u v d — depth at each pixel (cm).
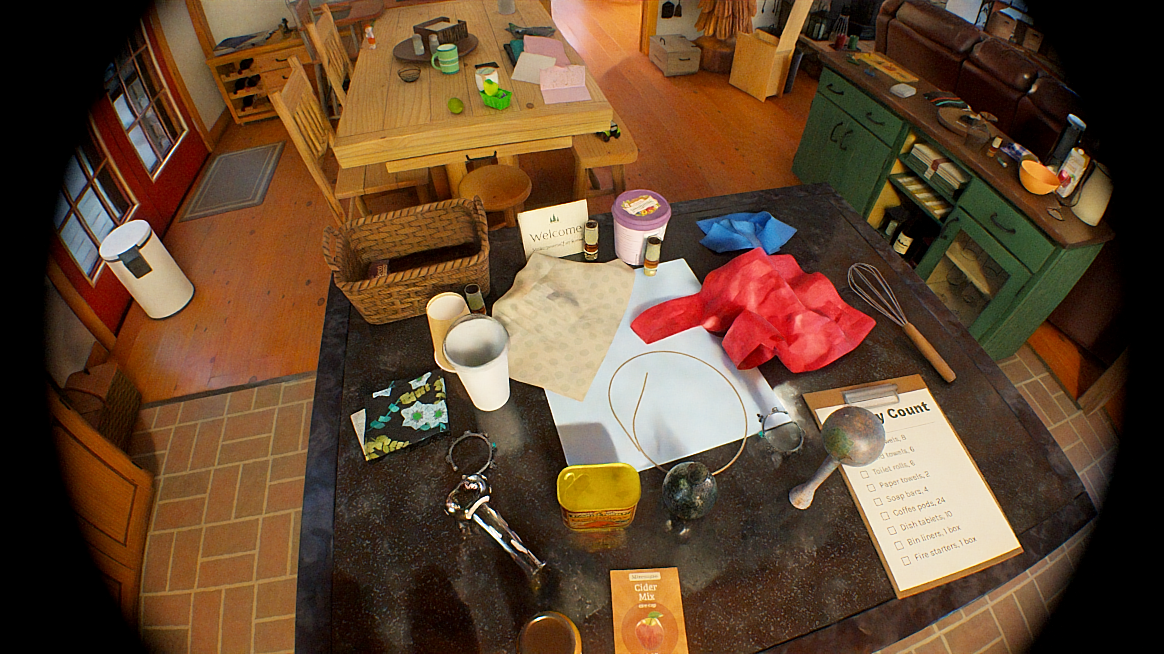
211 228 257.3
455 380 77.7
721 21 362.4
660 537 61.5
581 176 235.6
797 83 383.0
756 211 107.7
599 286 90.1
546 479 66.7
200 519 150.0
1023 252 150.0
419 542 60.9
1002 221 156.0
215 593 134.5
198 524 148.7
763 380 77.1
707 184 279.6
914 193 197.5
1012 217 151.6
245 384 186.9
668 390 75.9
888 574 57.2
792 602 55.9
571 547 60.8
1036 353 196.4
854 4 376.3
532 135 180.0
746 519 62.9
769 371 78.8
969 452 68.3
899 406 73.5
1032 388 184.4
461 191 196.9
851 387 76.1
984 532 59.6
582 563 59.5
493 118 173.7
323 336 83.7
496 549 60.5
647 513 63.6
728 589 57.2
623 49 427.2
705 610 55.7
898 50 239.1
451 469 67.7
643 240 90.2
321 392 76.0
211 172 297.8
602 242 100.5
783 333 81.2
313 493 64.9
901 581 56.4
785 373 78.5
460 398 75.4
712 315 81.8
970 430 70.8
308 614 54.5
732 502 64.5
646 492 65.5
